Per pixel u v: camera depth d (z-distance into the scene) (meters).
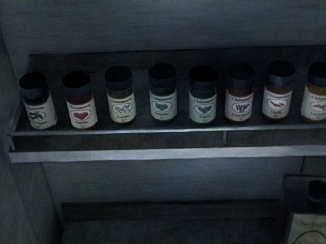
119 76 0.775
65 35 0.910
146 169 1.159
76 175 1.177
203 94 0.775
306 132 0.807
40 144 0.816
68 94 0.773
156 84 0.773
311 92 0.775
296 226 0.962
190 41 0.915
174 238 1.225
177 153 0.802
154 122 0.842
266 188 1.201
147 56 0.930
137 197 1.231
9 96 0.942
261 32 0.900
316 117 0.801
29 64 0.915
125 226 1.258
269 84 0.783
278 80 0.761
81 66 0.948
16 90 0.984
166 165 1.149
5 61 0.925
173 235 1.232
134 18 0.884
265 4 0.861
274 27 0.892
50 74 0.954
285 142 0.793
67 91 0.769
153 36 0.909
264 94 0.802
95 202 1.247
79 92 0.766
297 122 0.825
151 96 0.800
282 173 1.163
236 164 1.143
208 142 0.801
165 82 0.768
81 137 0.824
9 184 0.929
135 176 1.177
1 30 0.904
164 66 0.788
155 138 0.814
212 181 1.186
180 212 1.245
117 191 1.216
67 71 0.956
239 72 0.767
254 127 0.767
